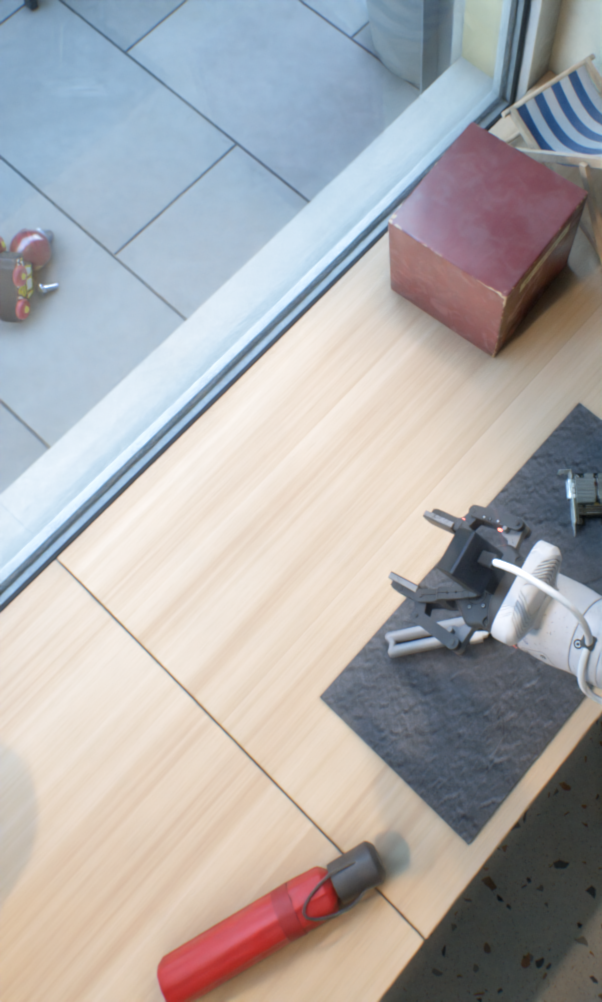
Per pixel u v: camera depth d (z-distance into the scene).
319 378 1.268
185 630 1.161
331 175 2.019
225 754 1.112
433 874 1.064
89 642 1.160
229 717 1.126
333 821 1.085
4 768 1.115
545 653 0.840
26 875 1.077
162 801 1.097
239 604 1.170
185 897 1.064
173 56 2.134
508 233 1.139
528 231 1.139
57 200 2.017
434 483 1.214
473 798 1.086
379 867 1.028
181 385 1.379
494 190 1.160
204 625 1.162
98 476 1.283
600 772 1.608
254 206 1.999
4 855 1.084
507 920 1.539
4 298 1.872
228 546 1.194
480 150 1.179
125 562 1.192
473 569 0.830
